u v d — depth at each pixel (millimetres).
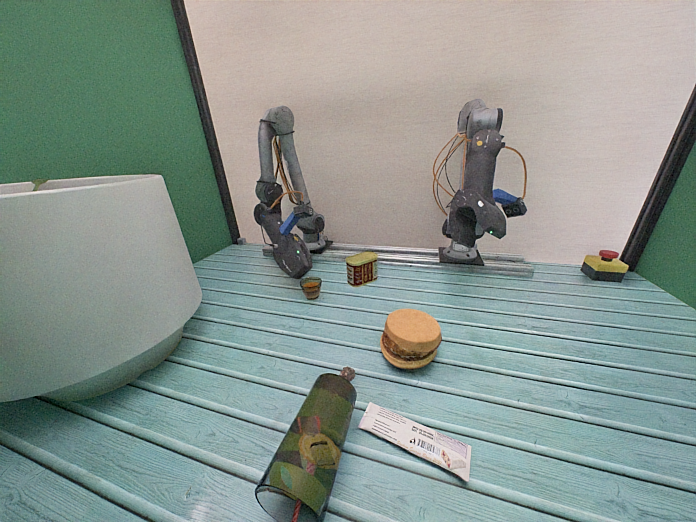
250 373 469
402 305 647
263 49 982
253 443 355
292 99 1028
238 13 955
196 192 958
